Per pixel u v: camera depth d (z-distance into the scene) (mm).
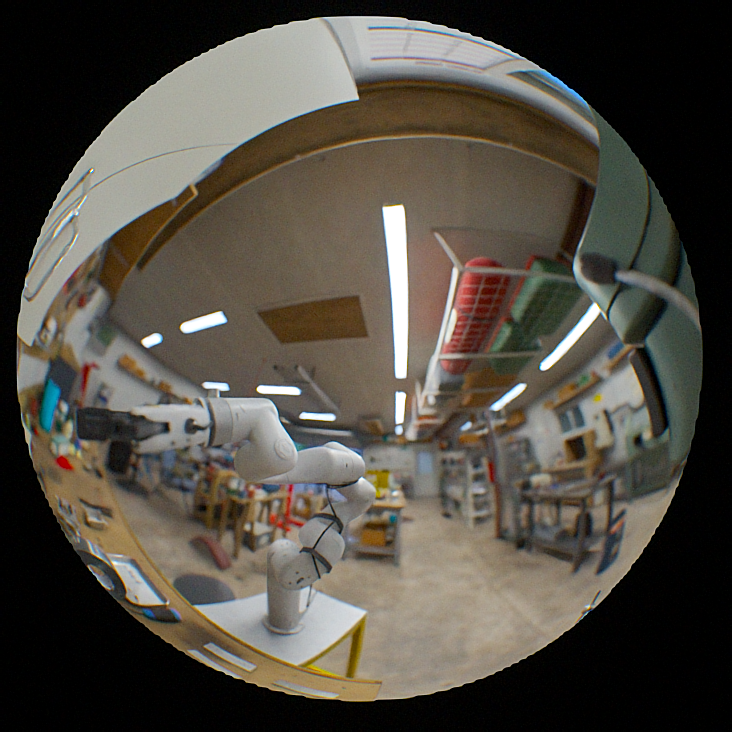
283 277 1574
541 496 1087
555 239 836
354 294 1703
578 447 1879
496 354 1299
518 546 1045
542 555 674
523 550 961
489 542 1500
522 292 1058
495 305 937
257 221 1093
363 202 998
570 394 2240
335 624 181
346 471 379
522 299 1076
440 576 1014
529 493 1273
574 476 1813
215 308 1931
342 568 1283
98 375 1655
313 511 3180
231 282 1602
